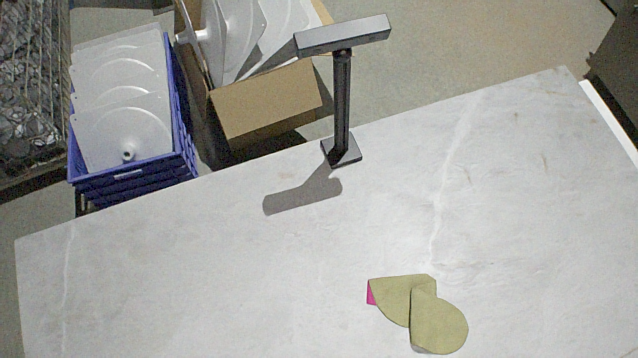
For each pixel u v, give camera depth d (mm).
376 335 694
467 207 787
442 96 2003
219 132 1941
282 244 765
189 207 799
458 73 2062
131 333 699
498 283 724
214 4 1520
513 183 806
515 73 2061
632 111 1801
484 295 716
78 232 780
